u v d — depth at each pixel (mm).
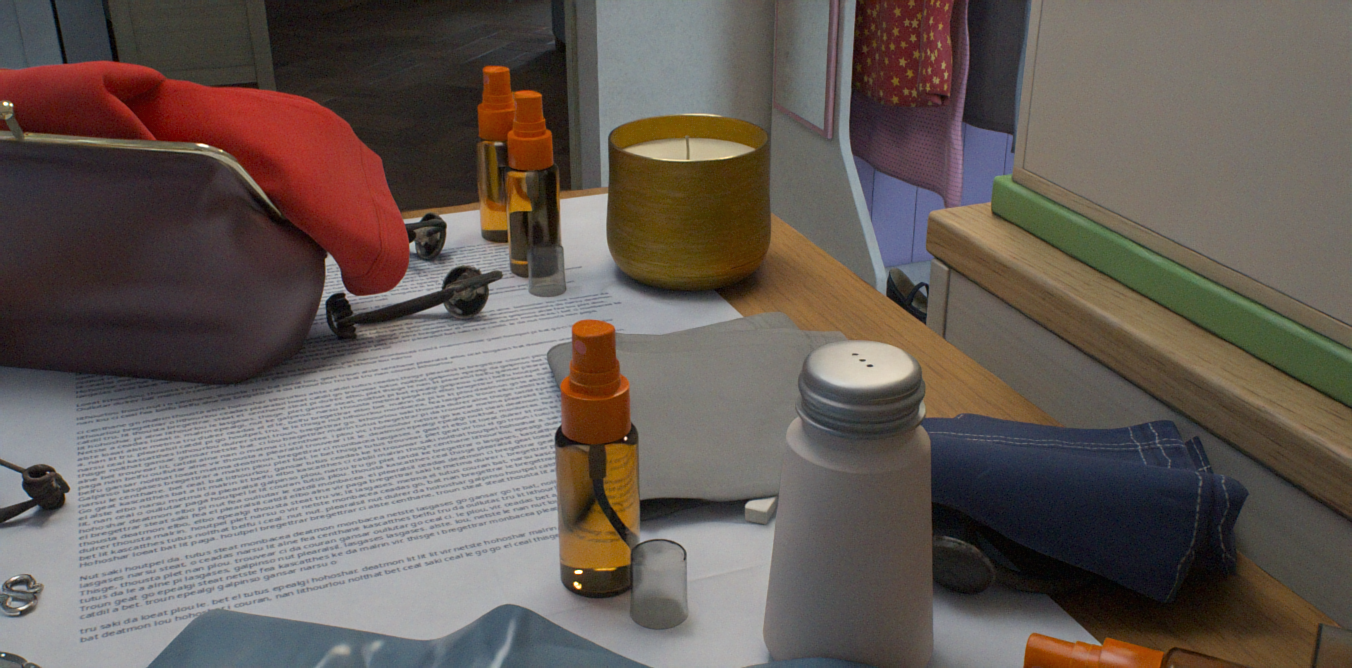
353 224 670
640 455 573
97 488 581
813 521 437
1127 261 659
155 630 494
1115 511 485
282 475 589
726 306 748
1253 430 561
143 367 666
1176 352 600
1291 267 573
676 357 671
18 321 667
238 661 461
